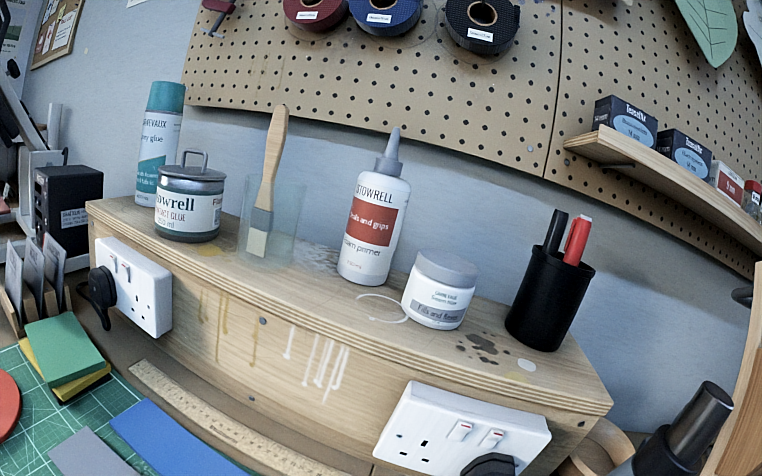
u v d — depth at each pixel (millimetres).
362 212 318
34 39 959
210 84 472
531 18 264
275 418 307
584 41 237
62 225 419
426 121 352
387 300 307
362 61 369
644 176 206
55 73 814
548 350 234
